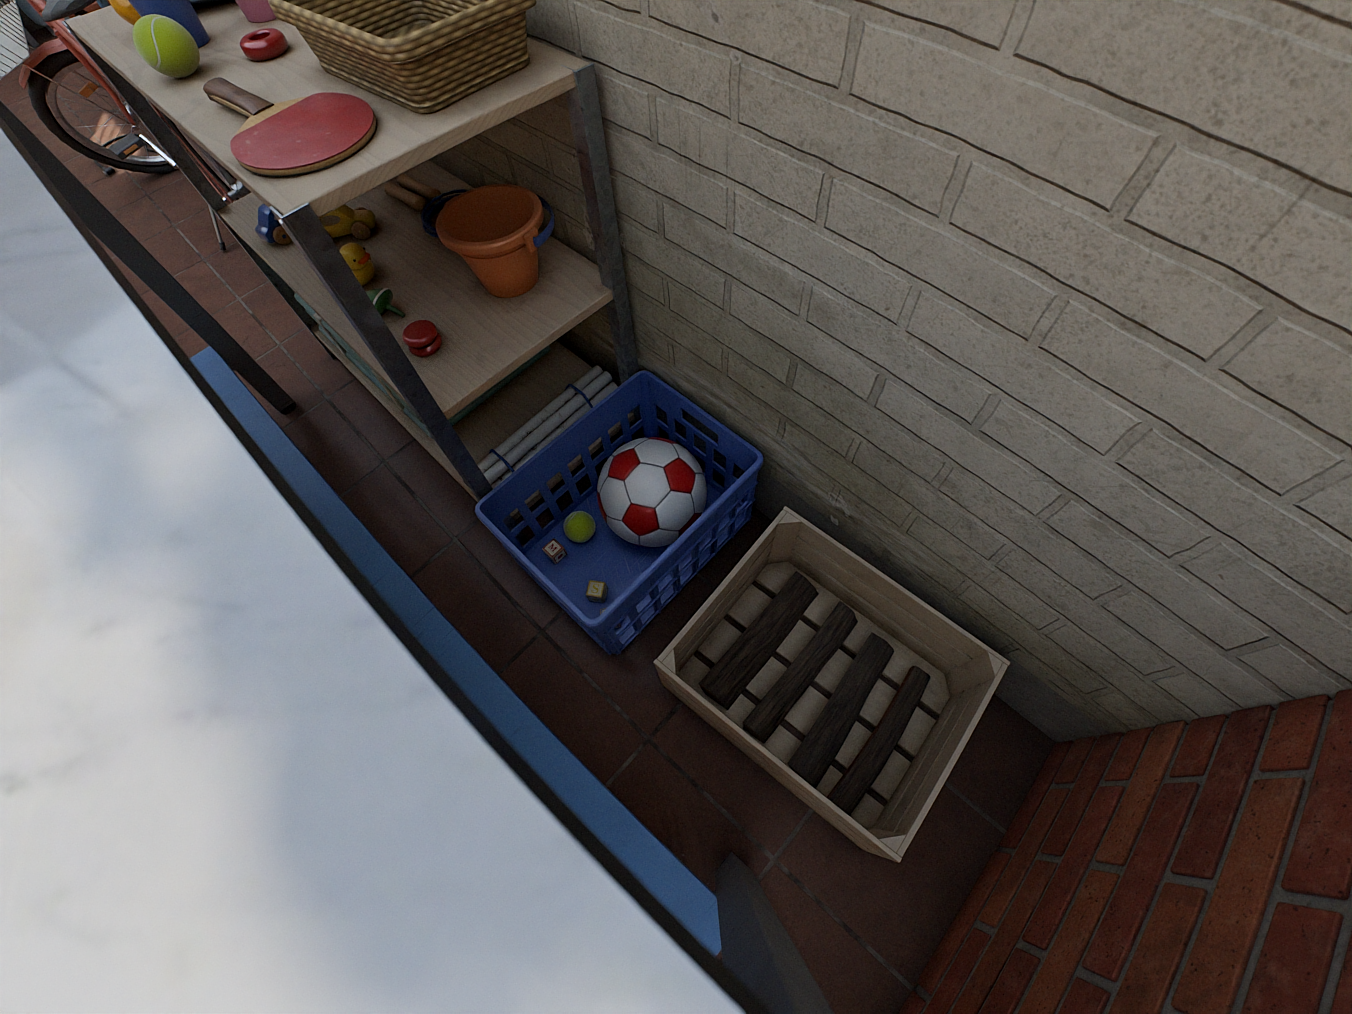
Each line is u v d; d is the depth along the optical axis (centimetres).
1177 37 30.3
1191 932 47.8
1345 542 42.1
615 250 86.1
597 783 75.0
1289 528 44.8
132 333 23.5
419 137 55.0
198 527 18.8
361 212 98.3
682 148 65.2
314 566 18.1
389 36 67.1
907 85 43.2
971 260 50.1
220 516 19.0
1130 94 33.8
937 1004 73.2
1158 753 70.0
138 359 22.7
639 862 70.4
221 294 156.6
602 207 78.5
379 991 12.7
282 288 124.5
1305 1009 35.1
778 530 100.8
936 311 56.8
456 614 110.3
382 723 15.8
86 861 13.8
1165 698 70.3
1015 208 44.1
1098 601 67.8
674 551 91.9
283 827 14.4
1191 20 29.4
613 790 95.4
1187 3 29.0
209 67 65.0
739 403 97.4
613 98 66.9
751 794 95.3
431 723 15.8
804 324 72.4
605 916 13.6
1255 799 51.2
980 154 43.1
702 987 12.9
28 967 12.5
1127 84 33.5
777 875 89.2
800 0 44.0
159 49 59.2
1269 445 41.8
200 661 16.5
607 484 102.8
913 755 97.3
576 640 108.2
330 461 127.7
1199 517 50.4
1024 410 57.2
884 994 80.9
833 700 98.0
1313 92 27.8
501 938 13.3
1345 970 34.6
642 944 13.3
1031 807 90.0
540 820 14.7
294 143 52.7
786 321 74.4
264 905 13.5
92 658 16.5
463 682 81.3
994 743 99.0
